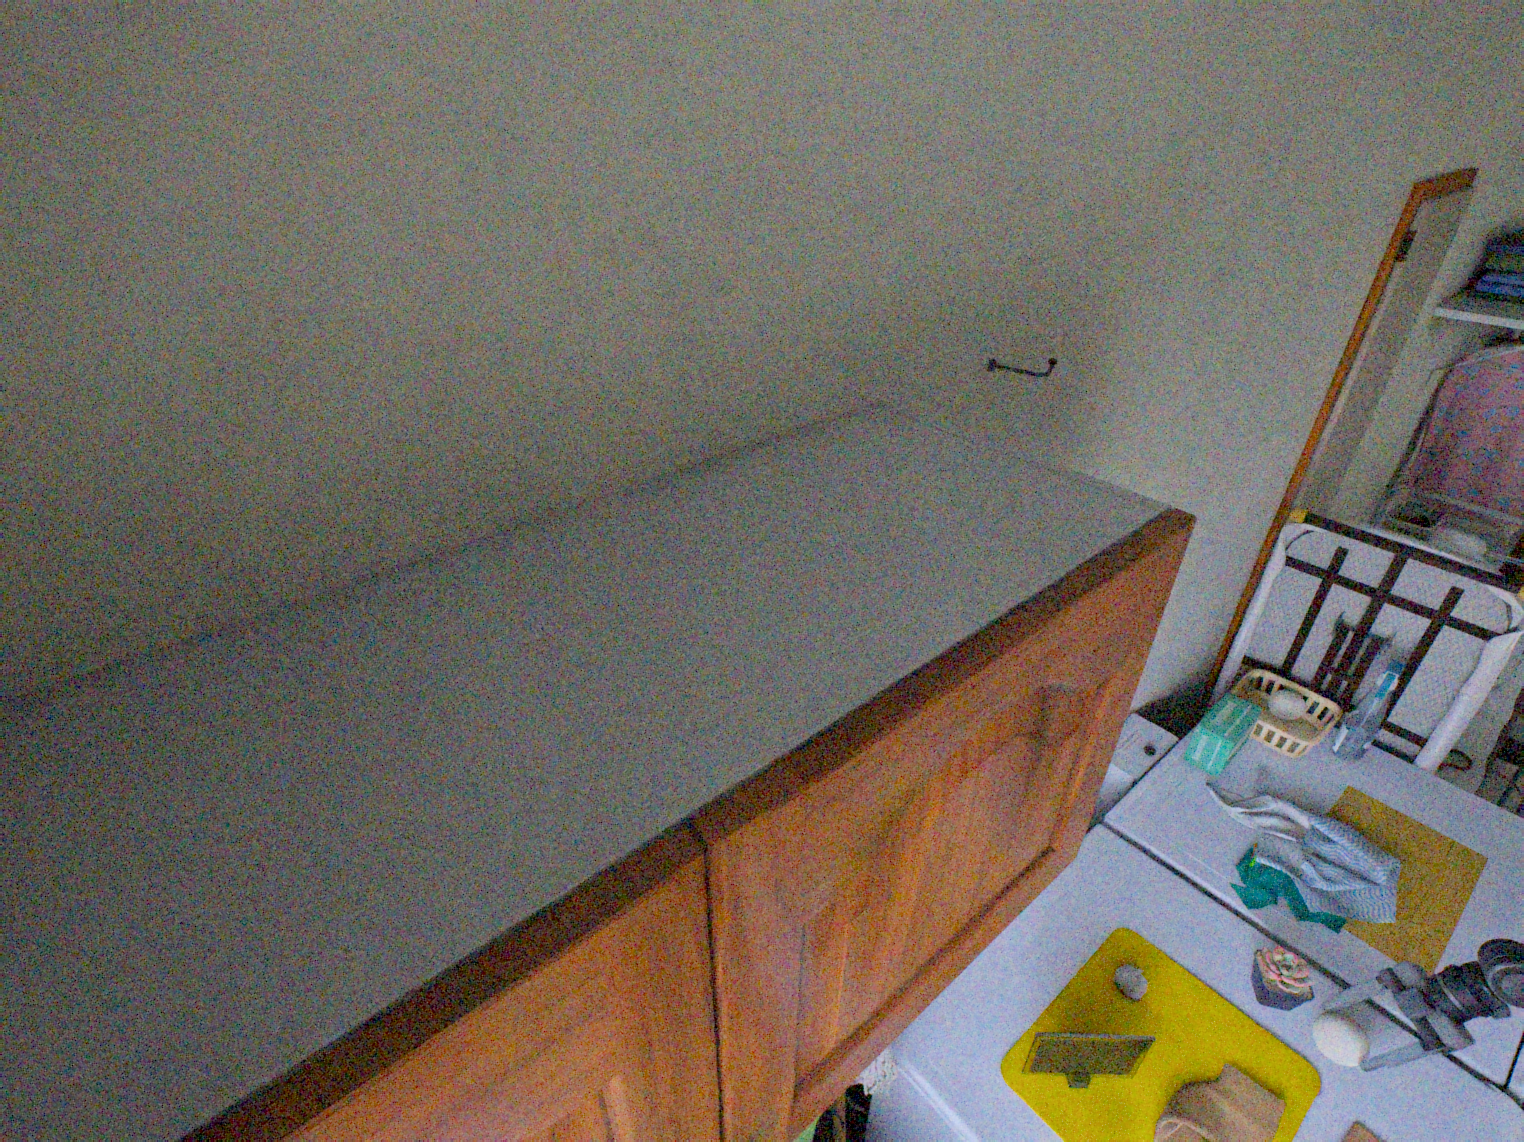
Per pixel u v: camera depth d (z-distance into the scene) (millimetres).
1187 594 1802
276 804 352
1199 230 1069
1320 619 1835
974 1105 1176
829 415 740
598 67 472
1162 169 940
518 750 379
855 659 434
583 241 513
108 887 317
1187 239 1058
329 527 486
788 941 419
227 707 407
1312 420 1862
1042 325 914
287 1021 271
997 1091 1191
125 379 391
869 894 474
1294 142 1146
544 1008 300
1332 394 1831
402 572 517
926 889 531
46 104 334
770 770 366
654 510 587
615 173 507
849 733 386
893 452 671
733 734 386
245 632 463
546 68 454
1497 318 2101
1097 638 536
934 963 630
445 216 453
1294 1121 1148
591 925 301
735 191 570
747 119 552
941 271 757
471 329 490
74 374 377
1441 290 2157
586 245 515
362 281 440
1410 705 1758
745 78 538
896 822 465
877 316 725
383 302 451
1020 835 622
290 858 328
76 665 430
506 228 478
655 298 565
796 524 565
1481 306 2184
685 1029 385
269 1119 246
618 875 319
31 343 363
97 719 401
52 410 378
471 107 438
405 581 508
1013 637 450
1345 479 2400
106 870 324
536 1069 315
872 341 735
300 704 409
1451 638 1642
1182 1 823
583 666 432
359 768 370
